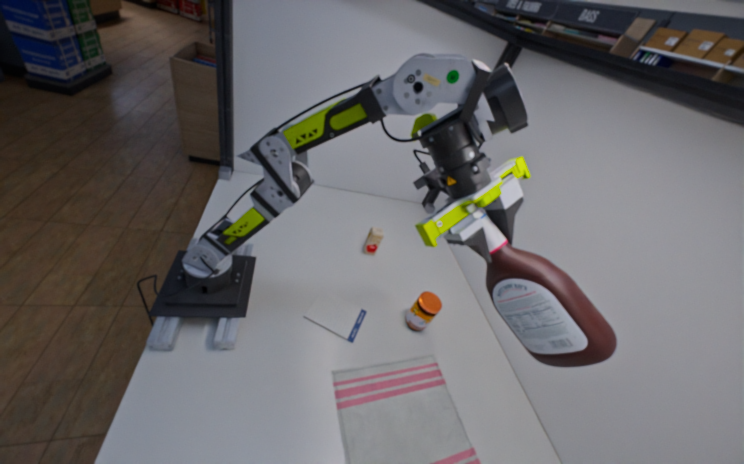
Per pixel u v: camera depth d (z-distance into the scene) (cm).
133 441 45.6
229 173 101.0
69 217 149.4
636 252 56.5
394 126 106.8
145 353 55.0
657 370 51.4
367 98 30.7
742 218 44.1
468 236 34.2
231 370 57.6
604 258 61.8
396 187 127.3
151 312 56.6
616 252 59.8
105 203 163.3
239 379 56.9
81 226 147.8
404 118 105.3
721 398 44.0
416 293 90.7
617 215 60.4
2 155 165.1
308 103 95.8
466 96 28.7
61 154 180.3
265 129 99.4
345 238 99.5
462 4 80.4
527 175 38.5
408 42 88.2
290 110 96.4
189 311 59.2
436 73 28.0
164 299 59.4
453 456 58.9
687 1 23.2
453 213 34.6
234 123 96.3
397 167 119.9
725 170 46.4
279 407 55.5
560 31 421.7
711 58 273.7
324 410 57.6
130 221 159.8
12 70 223.5
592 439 59.9
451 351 78.4
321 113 32.9
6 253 126.4
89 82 248.7
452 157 32.9
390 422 59.8
